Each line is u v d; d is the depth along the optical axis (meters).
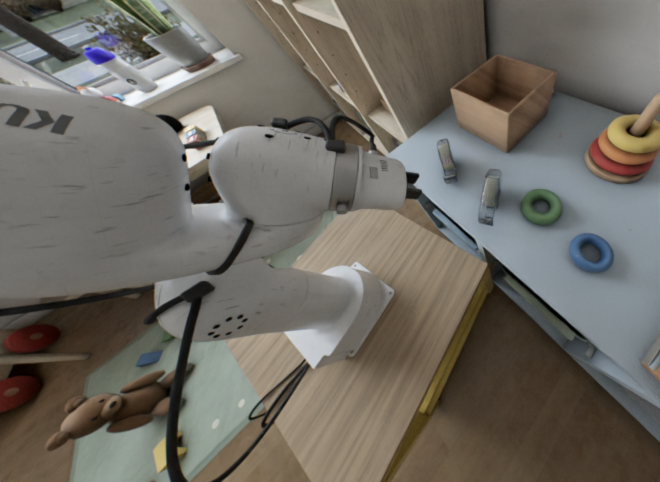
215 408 0.726
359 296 0.360
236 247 0.167
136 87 0.920
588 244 0.329
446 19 0.466
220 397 0.741
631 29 0.372
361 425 0.328
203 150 0.820
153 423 0.732
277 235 0.188
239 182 0.161
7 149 0.091
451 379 0.671
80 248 0.111
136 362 0.851
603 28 0.398
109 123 0.112
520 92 0.500
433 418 0.630
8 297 0.109
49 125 0.098
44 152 0.097
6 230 0.095
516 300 0.717
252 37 1.048
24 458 0.743
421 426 0.489
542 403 0.610
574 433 0.571
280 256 1.007
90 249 0.114
